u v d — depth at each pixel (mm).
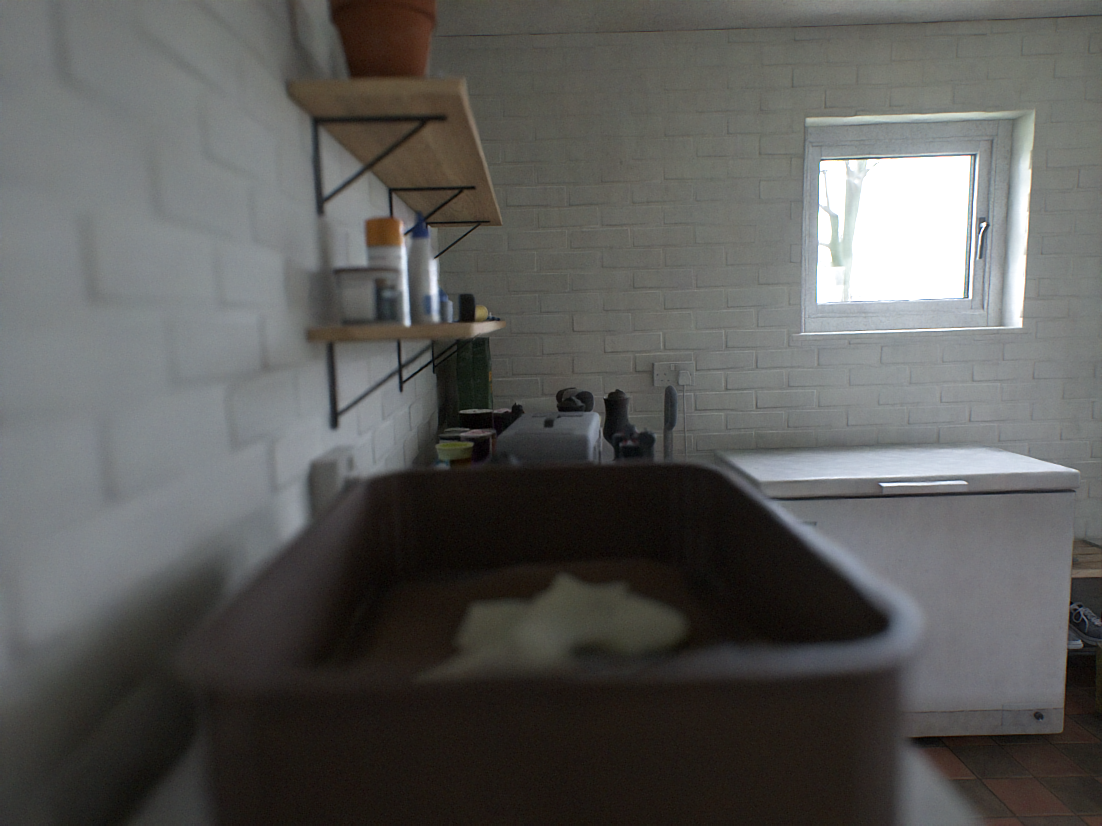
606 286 2666
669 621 702
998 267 2798
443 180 1625
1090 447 2779
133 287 598
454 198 1720
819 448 2617
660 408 2726
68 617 505
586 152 2606
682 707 395
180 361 676
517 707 394
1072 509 2182
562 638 616
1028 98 2612
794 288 2679
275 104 957
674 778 400
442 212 2099
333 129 1179
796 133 2613
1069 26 2584
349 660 718
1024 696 2252
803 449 2606
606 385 2710
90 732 532
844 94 2597
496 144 2596
